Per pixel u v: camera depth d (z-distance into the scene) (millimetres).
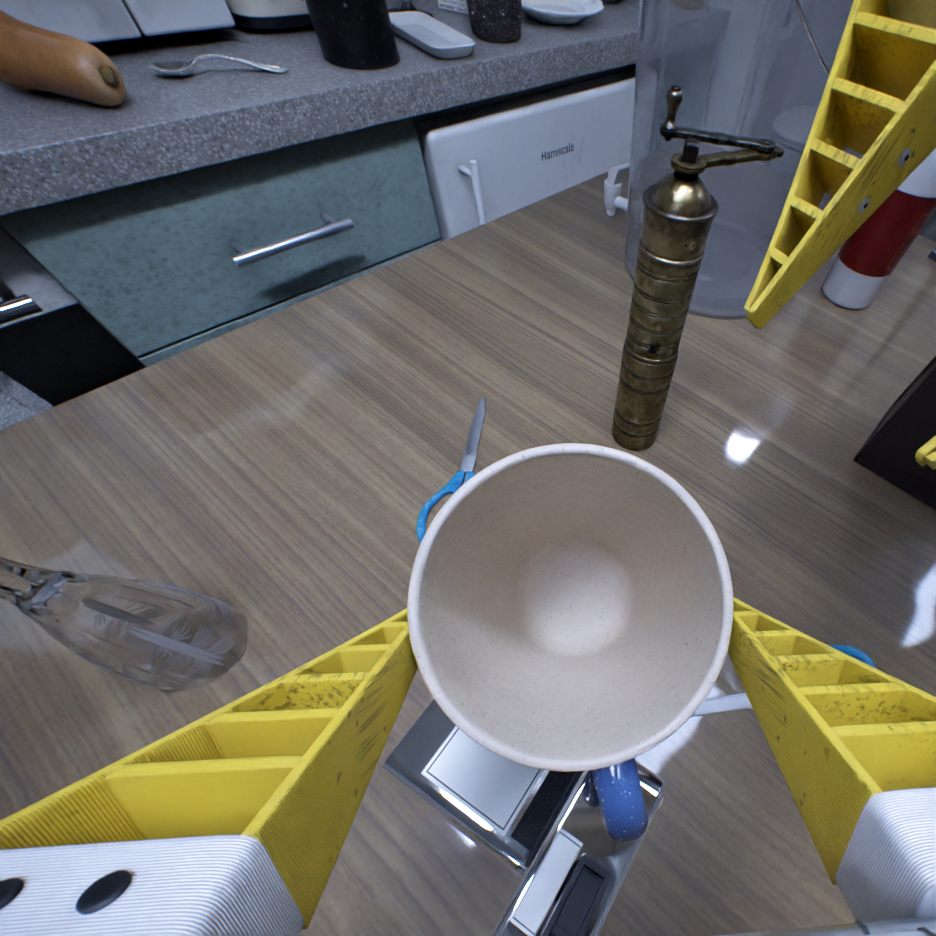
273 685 86
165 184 482
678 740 305
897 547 405
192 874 51
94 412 396
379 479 389
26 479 357
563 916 173
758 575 376
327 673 97
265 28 585
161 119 446
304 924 66
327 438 406
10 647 295
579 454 115
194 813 70
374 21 536
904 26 96
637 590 207
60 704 281
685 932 254
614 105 834
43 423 386
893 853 58
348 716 79
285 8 582
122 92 443
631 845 189
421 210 701
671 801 286
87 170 427
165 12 512
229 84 502
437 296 527
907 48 98
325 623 322
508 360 482
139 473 370
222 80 506
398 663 101
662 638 163
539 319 523
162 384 420
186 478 372
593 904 176
